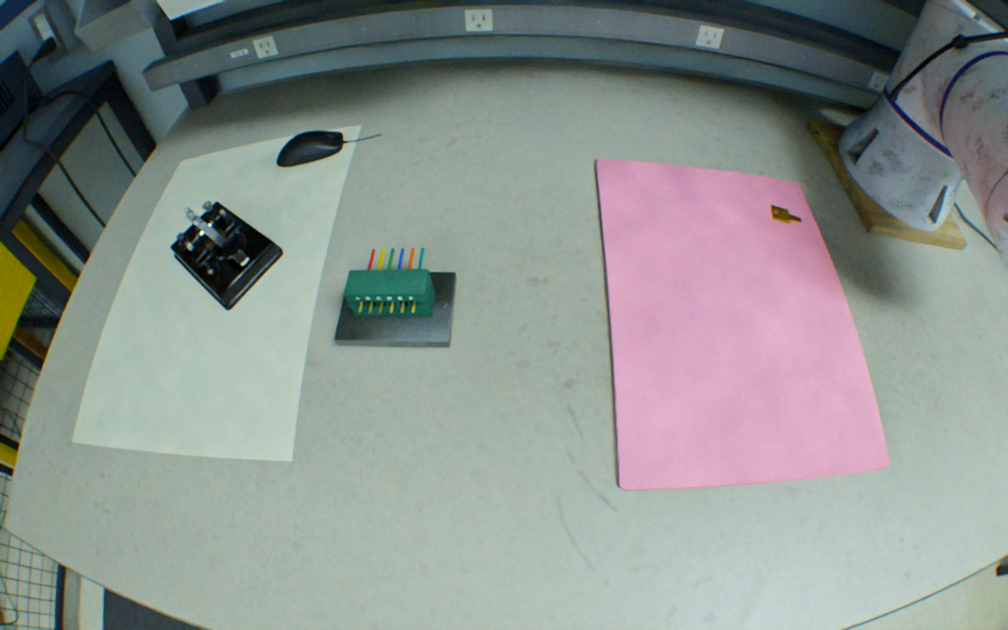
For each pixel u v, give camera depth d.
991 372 0.361
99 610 0.836
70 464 0.297
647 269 0.410
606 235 0.429
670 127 0.530
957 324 0.394
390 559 0.290
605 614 0.273
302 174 0.482
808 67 0.499
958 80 0.266
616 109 0.545
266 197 0.464
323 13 0.479
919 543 0.279
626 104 0.552
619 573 0.288
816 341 0.375
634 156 0.497
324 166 0.487
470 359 0.368
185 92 0.553
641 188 0.464
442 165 0.484
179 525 0.286
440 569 0.288
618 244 0.424
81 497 0.283
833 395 0.348
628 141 0.511
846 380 0.355
